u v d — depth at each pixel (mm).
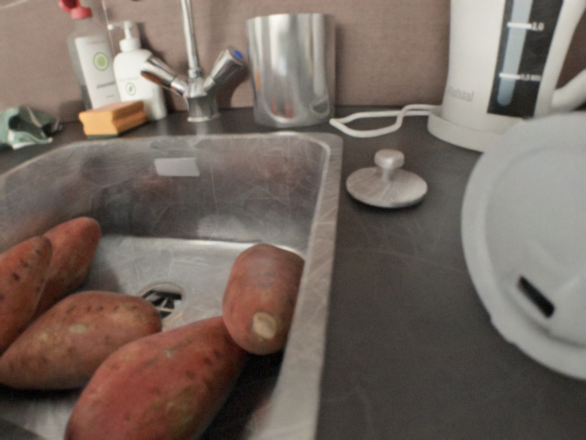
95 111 399
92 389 155
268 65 340
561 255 86
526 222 98
